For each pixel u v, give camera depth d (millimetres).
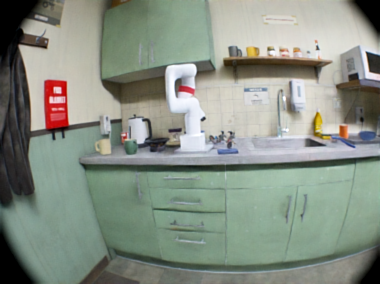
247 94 1422
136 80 1587
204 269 1202
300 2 1158
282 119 1399
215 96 1478
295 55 1189
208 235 1065
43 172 816
